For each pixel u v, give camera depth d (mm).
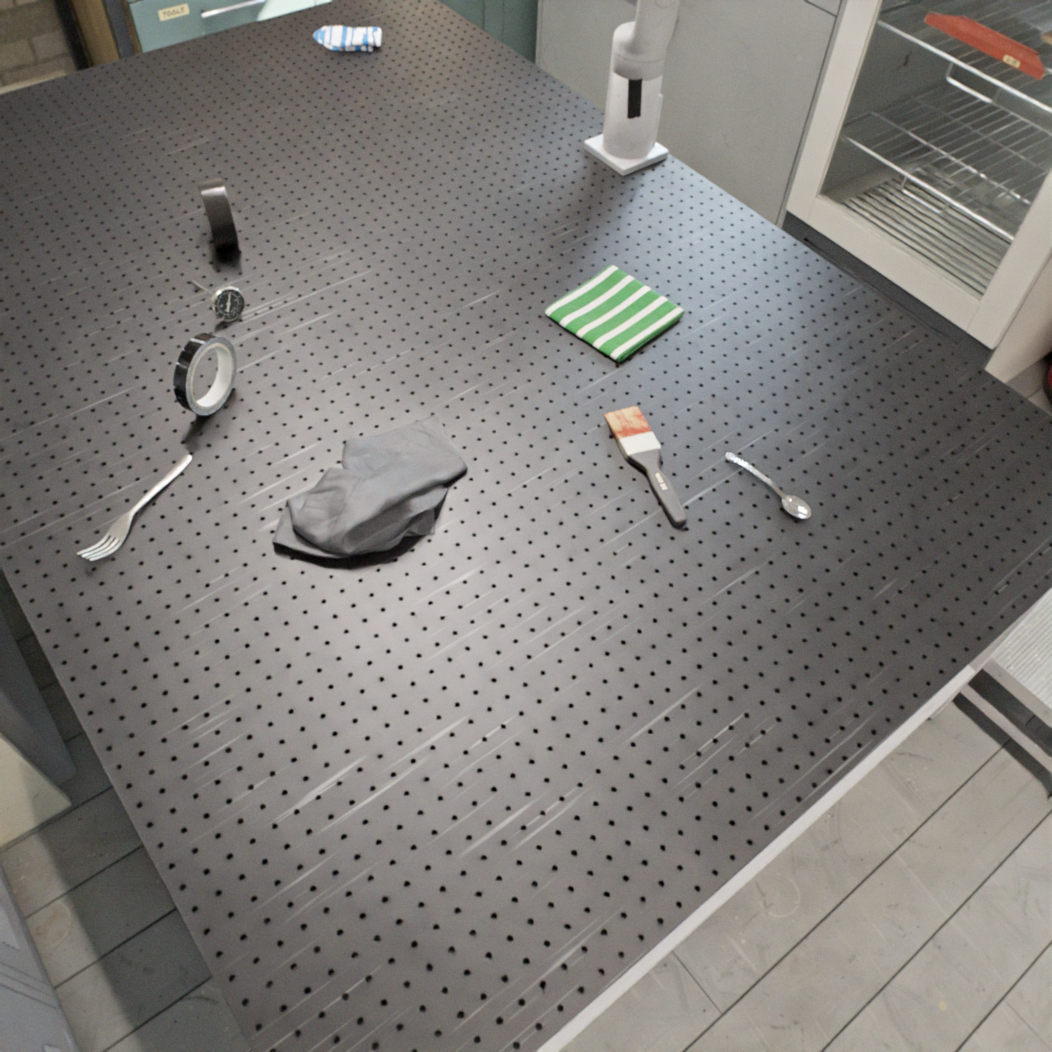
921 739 1741
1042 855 1614
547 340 1323
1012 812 1660
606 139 1591
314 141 1612
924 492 1180
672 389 1273
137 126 1620
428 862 869
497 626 1030
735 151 2374
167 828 876
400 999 796
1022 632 1660
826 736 967
